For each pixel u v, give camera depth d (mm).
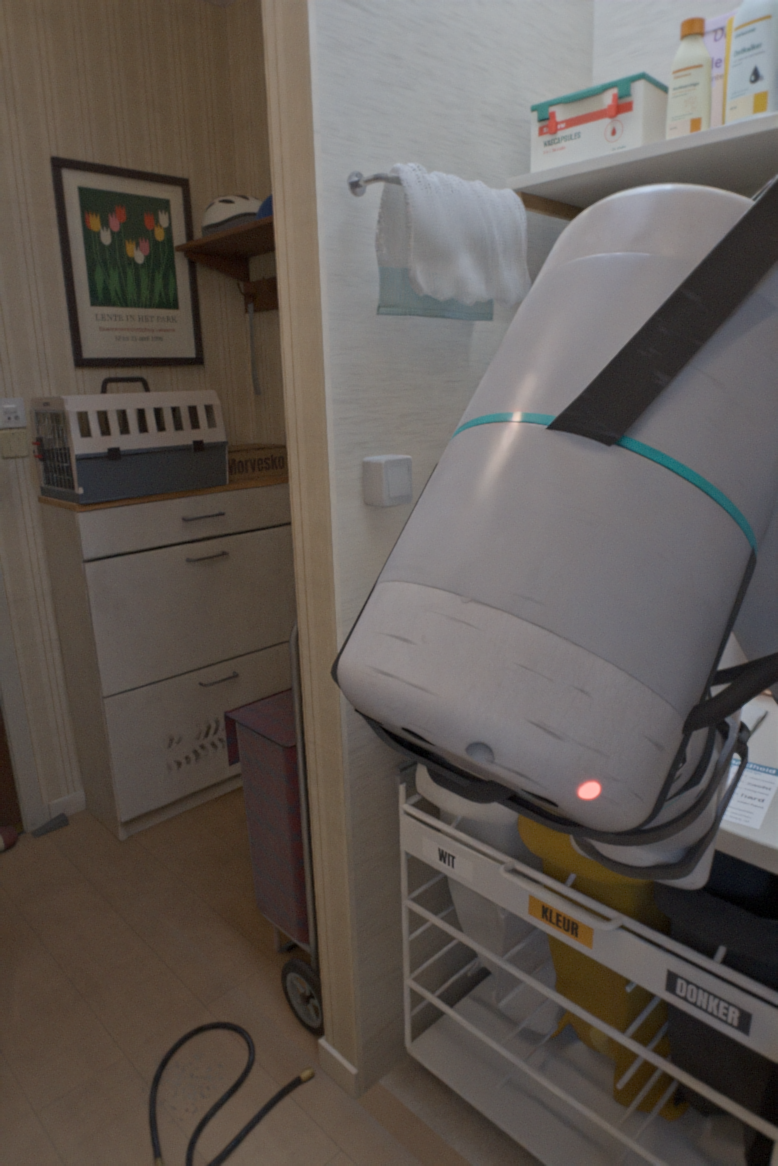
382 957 1402
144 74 2199
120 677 2173
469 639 179
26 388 2131
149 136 2245
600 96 1136
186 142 2329
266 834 1597
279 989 1705
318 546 1163
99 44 2094
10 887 2082
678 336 187
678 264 199
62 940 1873
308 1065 1505
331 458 1107
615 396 184
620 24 1331
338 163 1023
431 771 248
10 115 1972
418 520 211
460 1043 1432
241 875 2117
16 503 2167
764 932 856
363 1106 1412
